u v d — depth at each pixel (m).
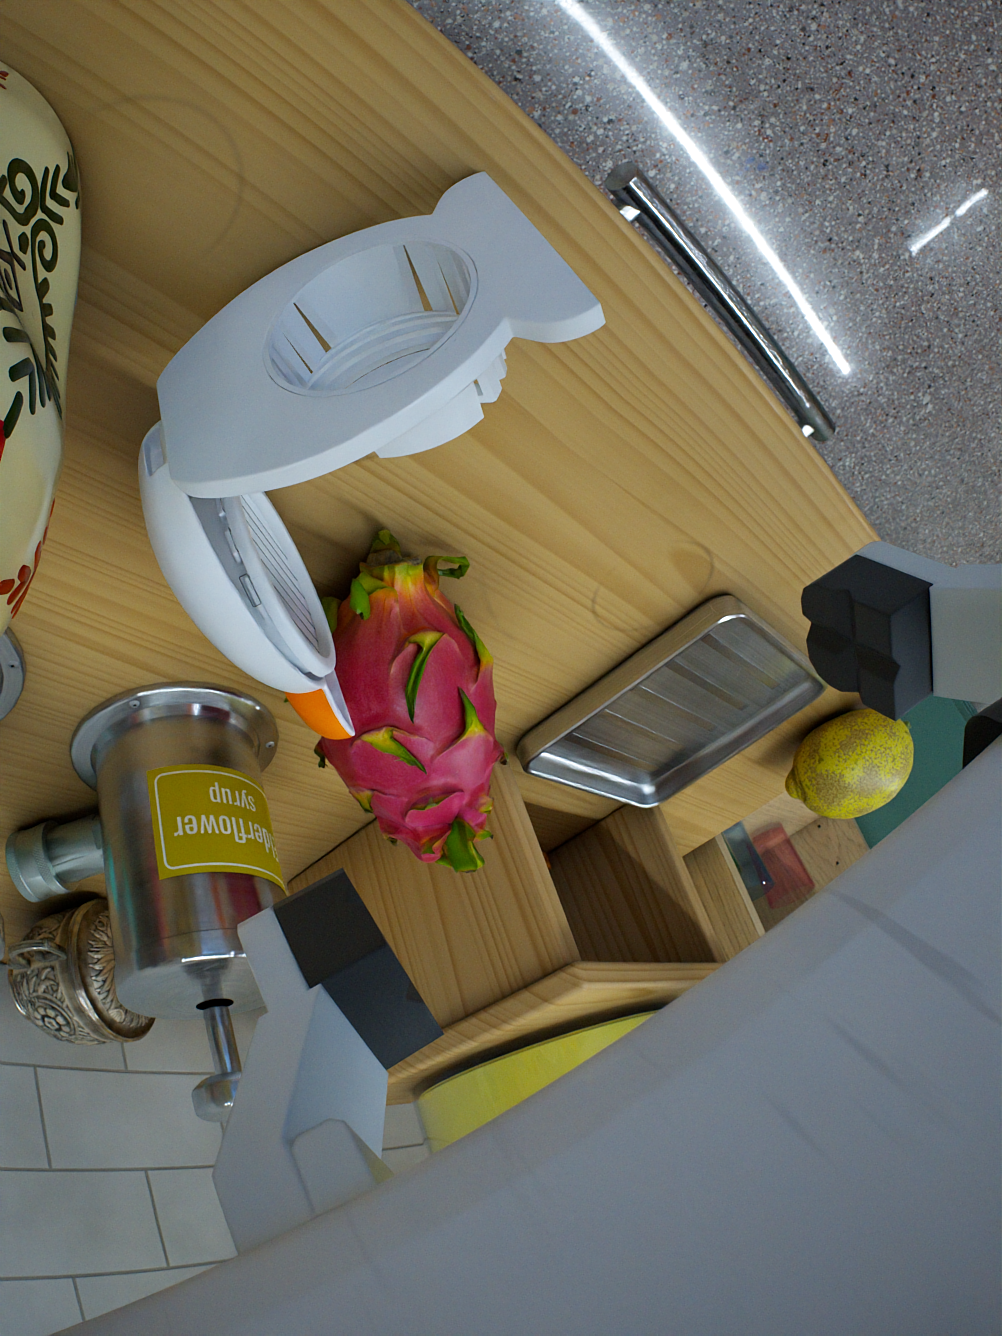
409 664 0.322
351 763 0.336
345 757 0.337
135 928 0.318
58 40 0.162
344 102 0.204
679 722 0.533
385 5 0.185
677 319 0.298
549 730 0.479
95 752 0.377
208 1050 0.630
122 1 0.161
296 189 0.221
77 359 0.238
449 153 0.226
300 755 0.443
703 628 0.437
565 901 0.619
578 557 0.388
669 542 0.399
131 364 0.247
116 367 0.246
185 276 0.231
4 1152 0.448
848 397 1.705
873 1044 0.053
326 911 0.095
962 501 2.144
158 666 0.358
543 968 0.416
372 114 0.209
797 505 0.405
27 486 0.125
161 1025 0.611
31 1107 0.485
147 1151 0.531
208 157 0.204
